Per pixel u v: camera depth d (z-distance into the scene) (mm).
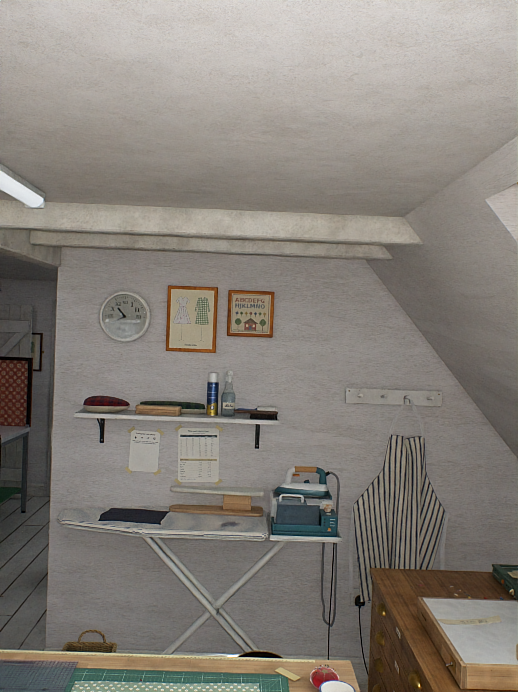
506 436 3297
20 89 1228
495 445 3414
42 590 4440
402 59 1027
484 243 1917
